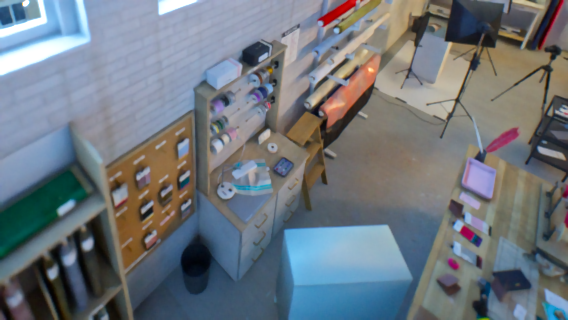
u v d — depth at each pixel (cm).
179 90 221.0
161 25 191.7
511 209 252.0
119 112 188.7
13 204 148.9
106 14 163.2
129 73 185.3
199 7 210.5
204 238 292.7
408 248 309.9
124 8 169.8
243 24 252.0
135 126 201.4
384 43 591.3
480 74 560.6
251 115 306.5
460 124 454.9
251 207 257.0
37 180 161.9
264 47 262.7
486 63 590.9
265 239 290.1
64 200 151.2
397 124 451.3
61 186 157.3
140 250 240.5
